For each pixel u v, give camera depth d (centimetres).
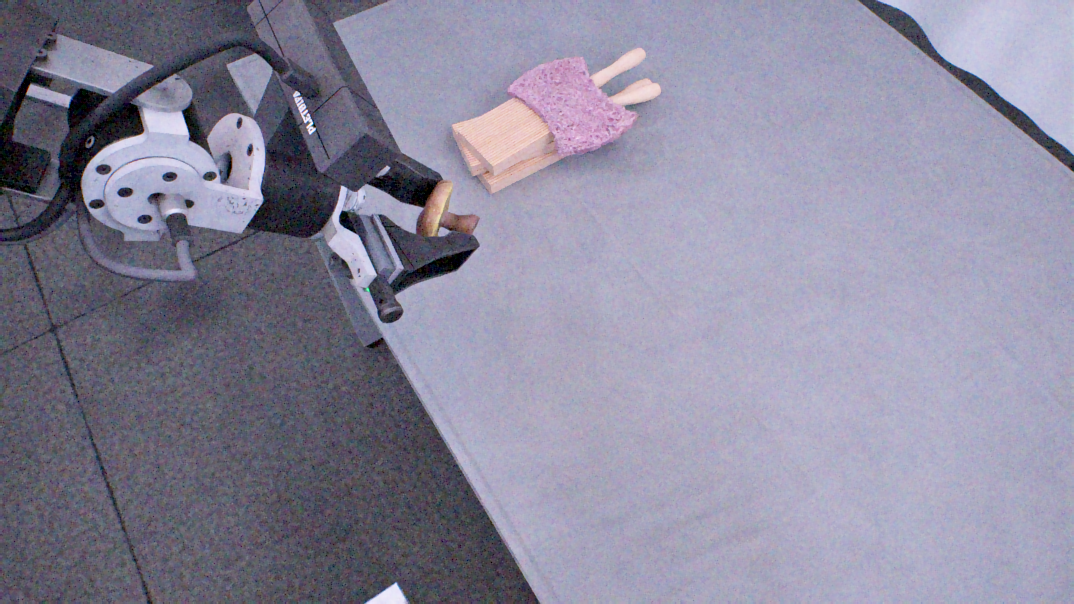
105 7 201.7
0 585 125.0
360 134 31.5
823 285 74.4
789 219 78.6
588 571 60.1
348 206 39.6
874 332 71.8
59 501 132.5
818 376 69.3
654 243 76.8
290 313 153.1
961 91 88.9
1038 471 64.8
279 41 35.7
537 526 62.0
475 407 67.3
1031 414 67.5
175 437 139.1
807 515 62.6
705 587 59.6
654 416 67.1
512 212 78.6
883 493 63.7
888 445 65.9
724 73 89.8
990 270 75.6
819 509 62.9
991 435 66.5
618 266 75.3
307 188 37.9
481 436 65.9
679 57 91.1
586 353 70.3
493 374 69.0
